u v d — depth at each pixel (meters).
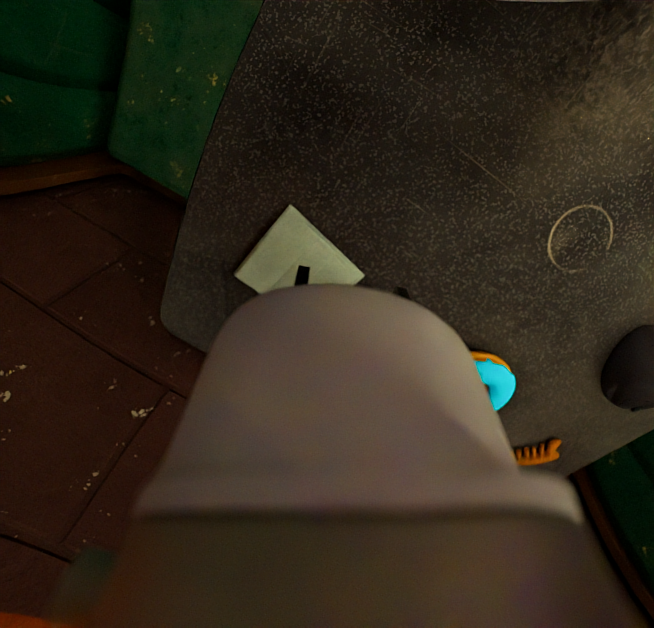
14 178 0.371
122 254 0.452
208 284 0.330
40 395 0.254
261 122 0.227
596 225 0.225
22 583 0.167
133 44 0.413
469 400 0.053
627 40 0.153
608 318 0.272
